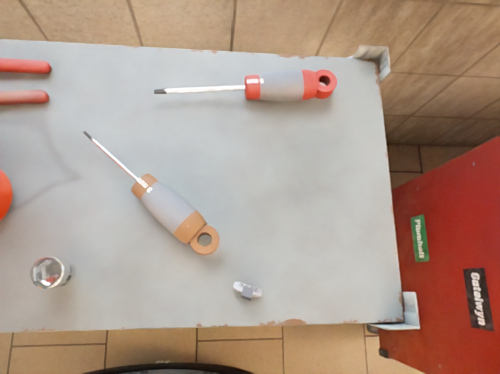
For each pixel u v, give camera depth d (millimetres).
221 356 1186
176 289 366
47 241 363
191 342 1186
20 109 392
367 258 395
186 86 420
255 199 397
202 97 419
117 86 411
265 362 1196
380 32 782
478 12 726
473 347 699
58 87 403
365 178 417
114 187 384
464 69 929
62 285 337
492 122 1253
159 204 354
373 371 1227
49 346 1138
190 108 414
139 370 1062
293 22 750
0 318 343
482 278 676
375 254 397
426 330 852
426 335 852
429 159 1440
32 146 384
